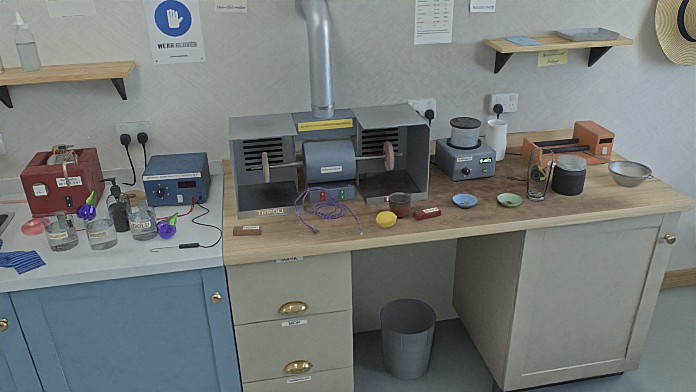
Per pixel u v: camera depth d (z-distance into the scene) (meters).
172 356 1.871
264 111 2.152
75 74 1.815
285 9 2.003
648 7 2.267
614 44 2.132
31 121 2.005
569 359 2.251
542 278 2.033
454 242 2.597
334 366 2.017
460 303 2.633
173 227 1.766
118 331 1.788
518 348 2.156
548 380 2.270
